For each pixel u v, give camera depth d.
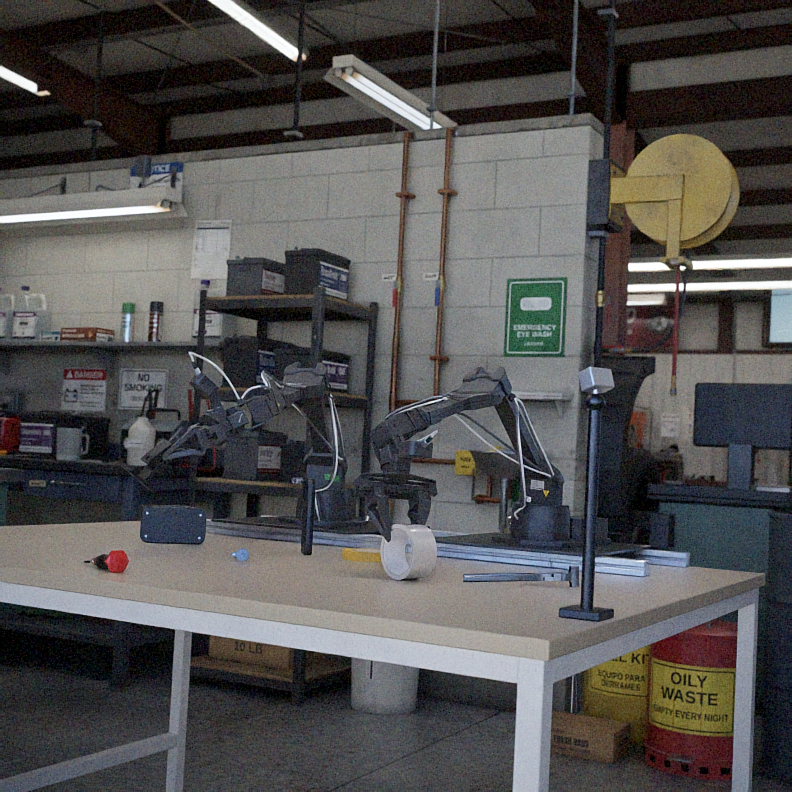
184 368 5.415
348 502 2.723
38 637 5.658
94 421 5.387
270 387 2.253
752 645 2.357
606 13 4.583
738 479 4.831
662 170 4.425
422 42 9.719
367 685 4.404
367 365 4.929
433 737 4.066
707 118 9.324
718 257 11.084
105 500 4.660
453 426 4.739
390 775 3.562
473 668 1.422
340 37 9.932
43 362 5.841
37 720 4.021
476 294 4.729
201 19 9.335
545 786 1.388
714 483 11.236
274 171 5.246
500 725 4.299
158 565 1.962
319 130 10.895
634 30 9.258
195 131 11.700
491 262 4.707
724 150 10.475
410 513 2.011
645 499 5.441
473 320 4.728
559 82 9.856
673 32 9.248
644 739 4.080
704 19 8.977
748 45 9.009
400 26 9.573
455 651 1.436
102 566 1.854
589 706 4.203
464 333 4.743
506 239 4.682
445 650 1.443
